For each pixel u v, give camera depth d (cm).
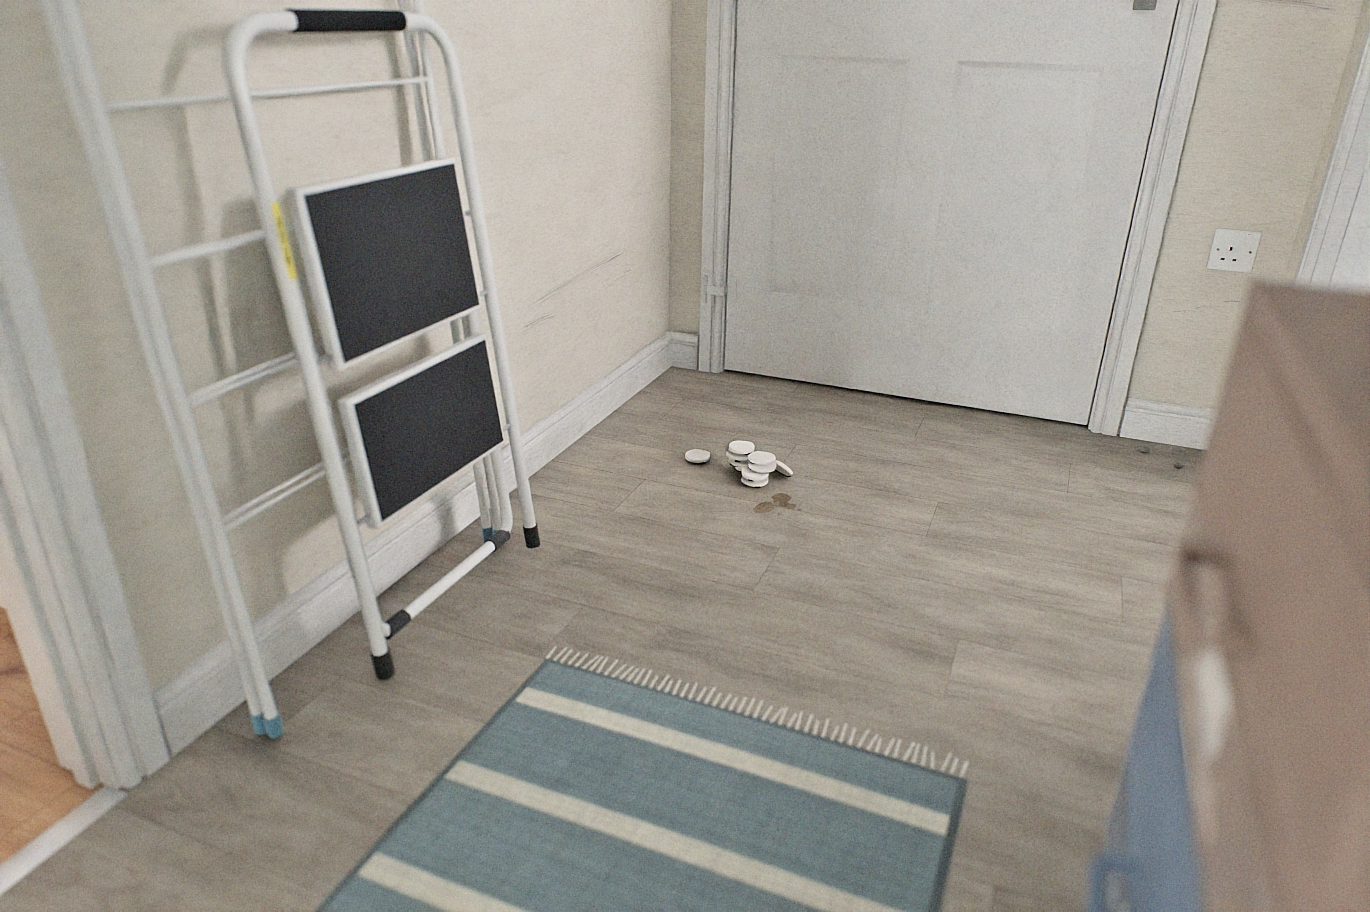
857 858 108.6
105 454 107.1
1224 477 57.7
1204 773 49.5
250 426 126.2
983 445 214.8
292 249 127.6
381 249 126.4
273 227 110.3
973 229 217.1
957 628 150.2
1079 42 194.9
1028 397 227.1
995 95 204.7
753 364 251.6
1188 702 56.2
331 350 120.7
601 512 183.0
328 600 144.6
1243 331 59.9
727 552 170.2
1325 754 33.4
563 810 114.4
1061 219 209.6
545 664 139.9
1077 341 217.8
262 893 103.2
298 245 128.4
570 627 148.7
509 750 123.5
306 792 116.6
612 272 219.0
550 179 186.2
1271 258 196.5
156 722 118.2
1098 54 194.4
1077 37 194.6
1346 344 48.6
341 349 121.2
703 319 250.0
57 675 109.4
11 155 92.1
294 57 122.2
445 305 139.4
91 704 111.0
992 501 190.0
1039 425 225.9
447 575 150.8
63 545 102.7
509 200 174.1
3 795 115.3
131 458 110.3
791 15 214.2
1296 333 50.2
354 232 121.7
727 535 175.8
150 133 105.3
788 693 135.2
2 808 113.5
